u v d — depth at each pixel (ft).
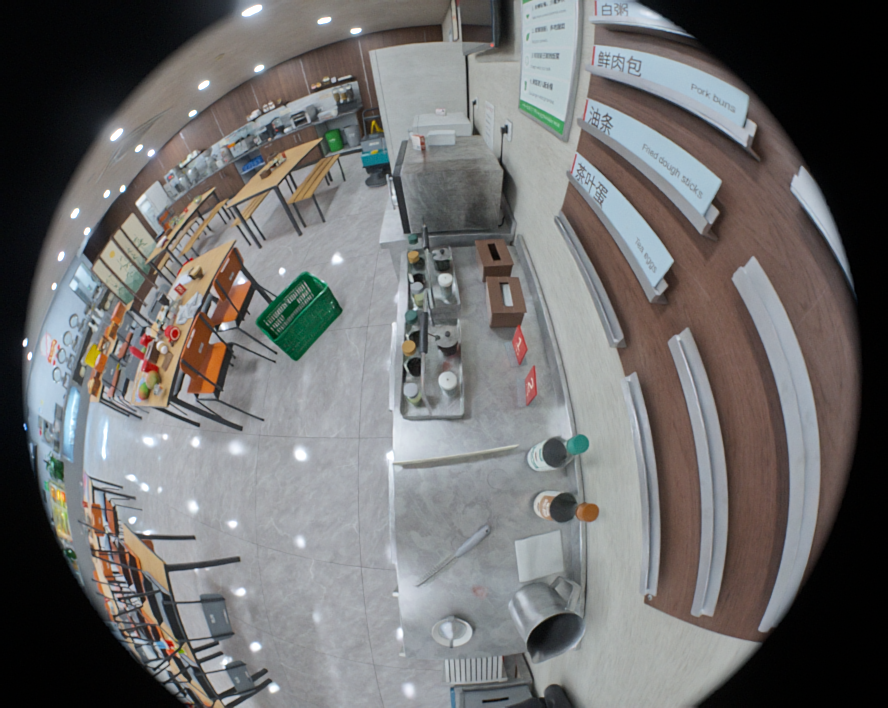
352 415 5.186
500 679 1.749
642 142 0.524
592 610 1.188
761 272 0.264
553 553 1.687
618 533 1.176
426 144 2.819
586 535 1.584
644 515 0.800
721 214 0.380
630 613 0.780
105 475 4.182
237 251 4.175
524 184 2.401
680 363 0.667
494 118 2.772
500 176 2.405
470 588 1.636
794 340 0.184
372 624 3.384
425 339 1.803
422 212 2.883
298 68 5.697
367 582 3.802
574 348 1.917
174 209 9.988
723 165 0.261
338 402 5.316
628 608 0.820
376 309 6.229
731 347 0.482
